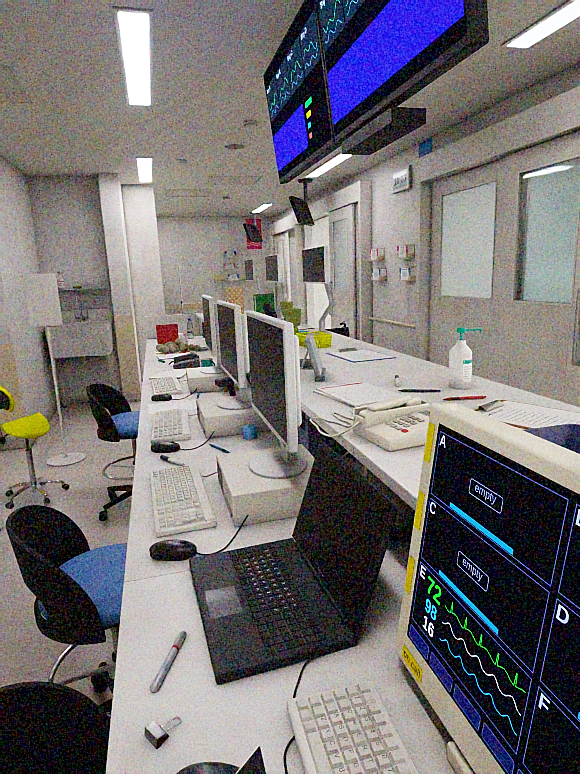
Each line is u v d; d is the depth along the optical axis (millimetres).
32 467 3485
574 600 501
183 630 970
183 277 10238
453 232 4337
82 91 3144
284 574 1100
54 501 3452
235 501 1342
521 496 577
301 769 691
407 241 5177
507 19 2431
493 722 606
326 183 6811
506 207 3580
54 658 2015
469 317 4205
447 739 726
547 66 3035
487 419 687
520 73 3131
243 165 5475
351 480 1040
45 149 4490
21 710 863
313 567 1111
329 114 2032
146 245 6490
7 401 3240
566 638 508
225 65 2837
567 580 510
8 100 3241
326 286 3281
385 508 907
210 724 765
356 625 912
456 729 677
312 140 2272
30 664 1989
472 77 3166
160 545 1221
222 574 1111
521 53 2832
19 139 4144
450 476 713
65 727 906
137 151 4689
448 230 4406
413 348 5265
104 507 3147
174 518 1370
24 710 866
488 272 3935
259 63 2828
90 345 5580
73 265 5864
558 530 524
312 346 1903
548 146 3160
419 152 4785
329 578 1037
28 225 5417
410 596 806
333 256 6920
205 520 1358
